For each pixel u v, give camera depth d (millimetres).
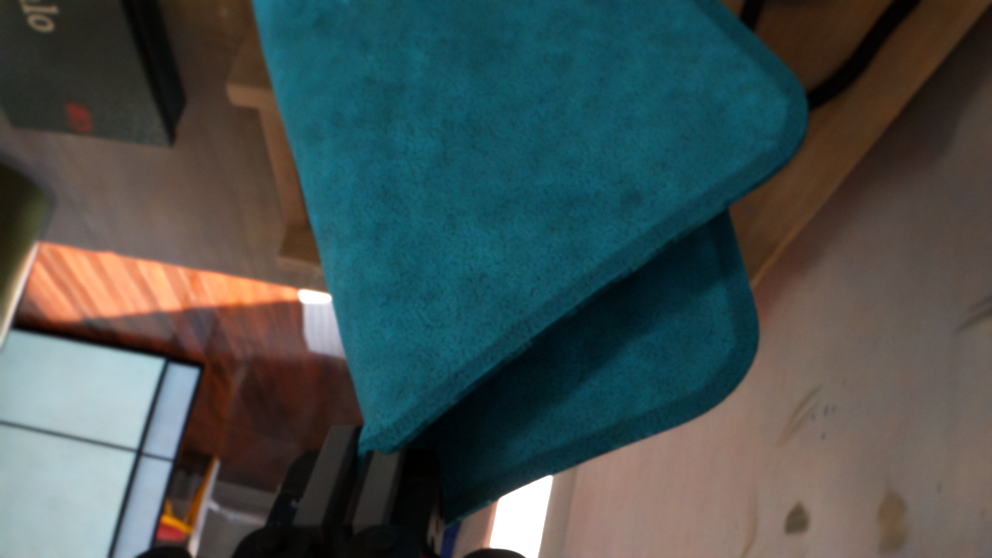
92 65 282
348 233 182
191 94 331
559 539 1050
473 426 192
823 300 387
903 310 306
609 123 171
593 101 173
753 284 407
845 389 346
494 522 2199
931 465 268
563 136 173
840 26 241
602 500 855
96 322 3051
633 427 174
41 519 3060
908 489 281
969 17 222
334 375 3203
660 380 175
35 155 389
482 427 191
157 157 382
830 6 234
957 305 267
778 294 453
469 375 164
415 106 181
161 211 433
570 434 180
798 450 386
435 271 173
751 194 339
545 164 173
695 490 540
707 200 159
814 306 397
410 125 180
